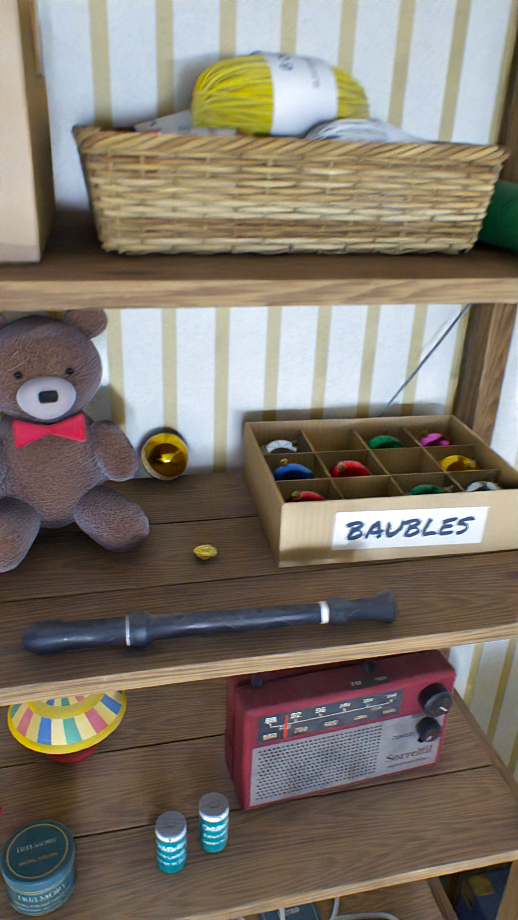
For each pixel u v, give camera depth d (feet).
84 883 2.528
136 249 1.701
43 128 1.838
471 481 2.682
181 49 2.389
